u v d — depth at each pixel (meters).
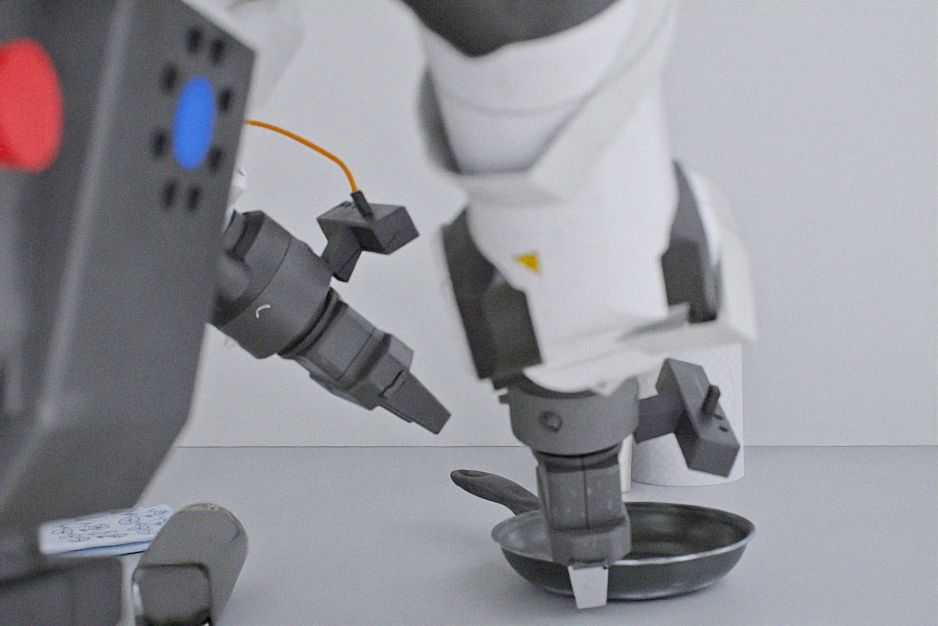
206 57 0.517
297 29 0.573
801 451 1.687
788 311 1.710
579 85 0.552
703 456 0.970
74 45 0.446
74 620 0.542
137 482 0.548
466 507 1.445
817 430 1.715
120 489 0.536
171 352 0.532
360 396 1.075
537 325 0.644
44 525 0.490
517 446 1.783
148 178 0.487
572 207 0.590
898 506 1.385
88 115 0.444
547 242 0.604
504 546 1.115
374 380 1.067
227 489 1.577
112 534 1.303
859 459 1.626
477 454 1.738
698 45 1.704
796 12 1.681
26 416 0.442
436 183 1.774
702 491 1.483
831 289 1.699
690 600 1.093
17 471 0.445
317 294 1.062
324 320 1.076
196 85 0.512
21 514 0.467
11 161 0.390
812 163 1.691
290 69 1.796
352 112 1.786
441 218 1.777
